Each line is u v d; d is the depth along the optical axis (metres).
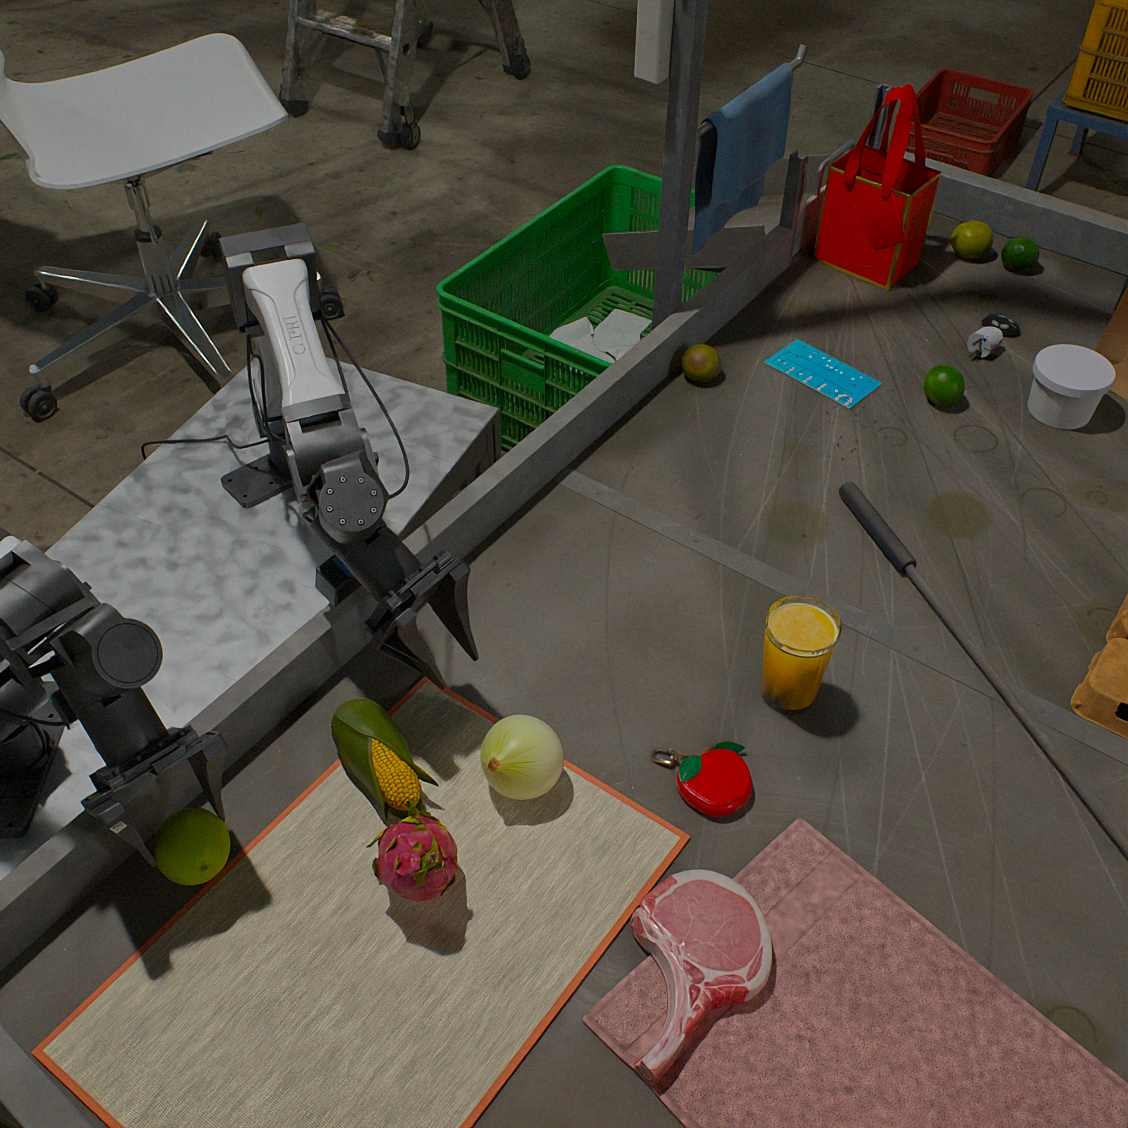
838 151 1.897
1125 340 1.654
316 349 1.201
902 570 1.423
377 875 1.089
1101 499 1.528
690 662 1.335
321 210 3.408
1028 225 1.940
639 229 2.617
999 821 1.195
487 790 1.211
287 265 1.233
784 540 1.471
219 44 2.731
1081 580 1.428
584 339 2.602
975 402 1.666
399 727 1.265
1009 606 1.398
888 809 1.203
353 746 1.187
